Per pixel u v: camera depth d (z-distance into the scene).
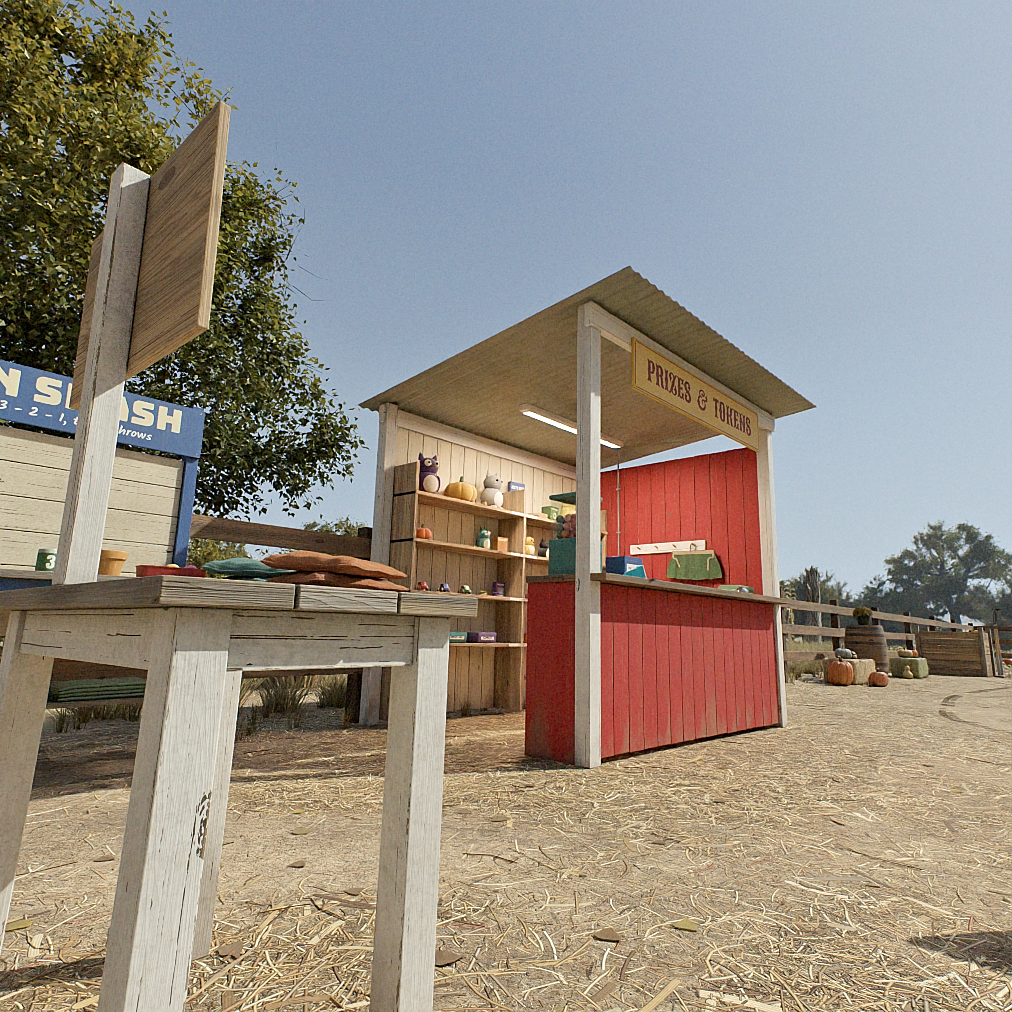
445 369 4.235
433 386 4.452
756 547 5.116
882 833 2.238
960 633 14.330
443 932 1.400
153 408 3.405
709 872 1.798
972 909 1.644
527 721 3.394
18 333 10.101
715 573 5.253
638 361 3.736
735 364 4.338
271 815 2.220
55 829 2.064
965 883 1.816
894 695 8.097
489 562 5.271
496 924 1.443
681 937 1.412
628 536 5.908
